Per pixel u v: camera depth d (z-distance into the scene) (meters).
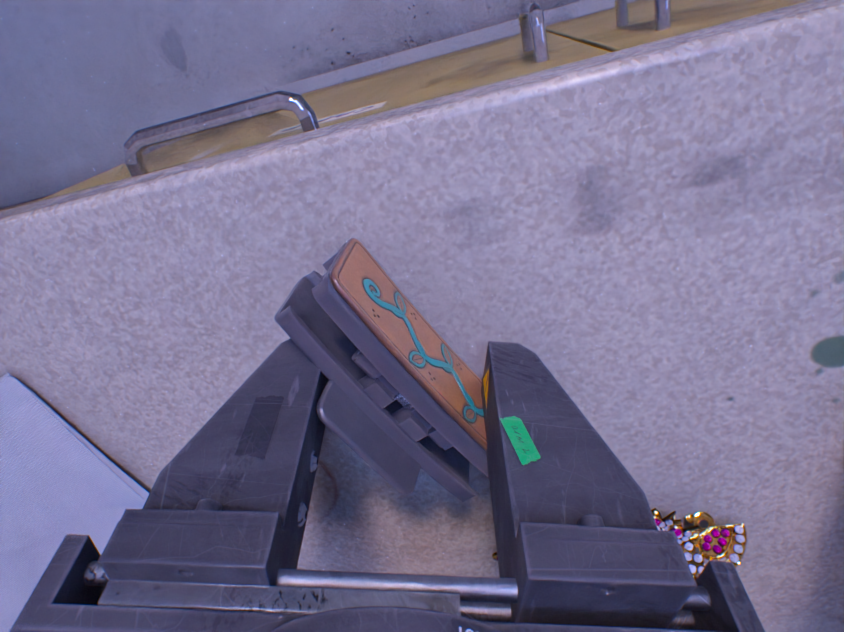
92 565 0.120
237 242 0.187
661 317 0.184
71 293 0.206
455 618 0.095
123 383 0.226
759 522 0.225
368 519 0.251
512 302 0.187
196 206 0.182
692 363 0.191
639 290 0.180
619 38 0.382
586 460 0.142
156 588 0.113
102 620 0.106
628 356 0.193
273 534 0.115
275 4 0.860
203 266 0.193
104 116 0.980
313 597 0.112
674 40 0.157
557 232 0.173
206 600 0.111
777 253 0.168
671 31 0.341
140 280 0.199
